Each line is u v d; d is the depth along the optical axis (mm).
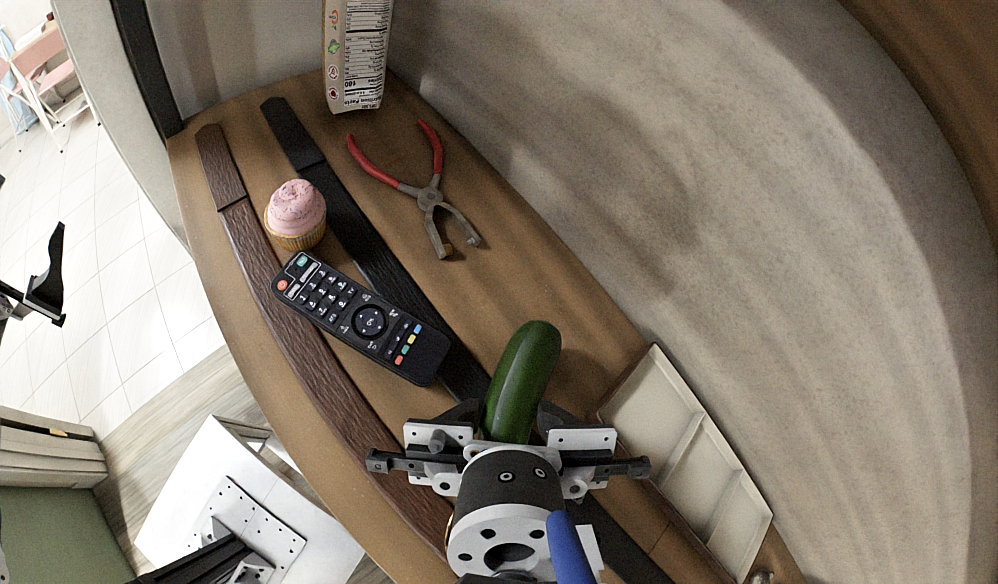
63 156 735
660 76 209
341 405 244
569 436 191
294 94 353
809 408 247
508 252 361
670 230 286
